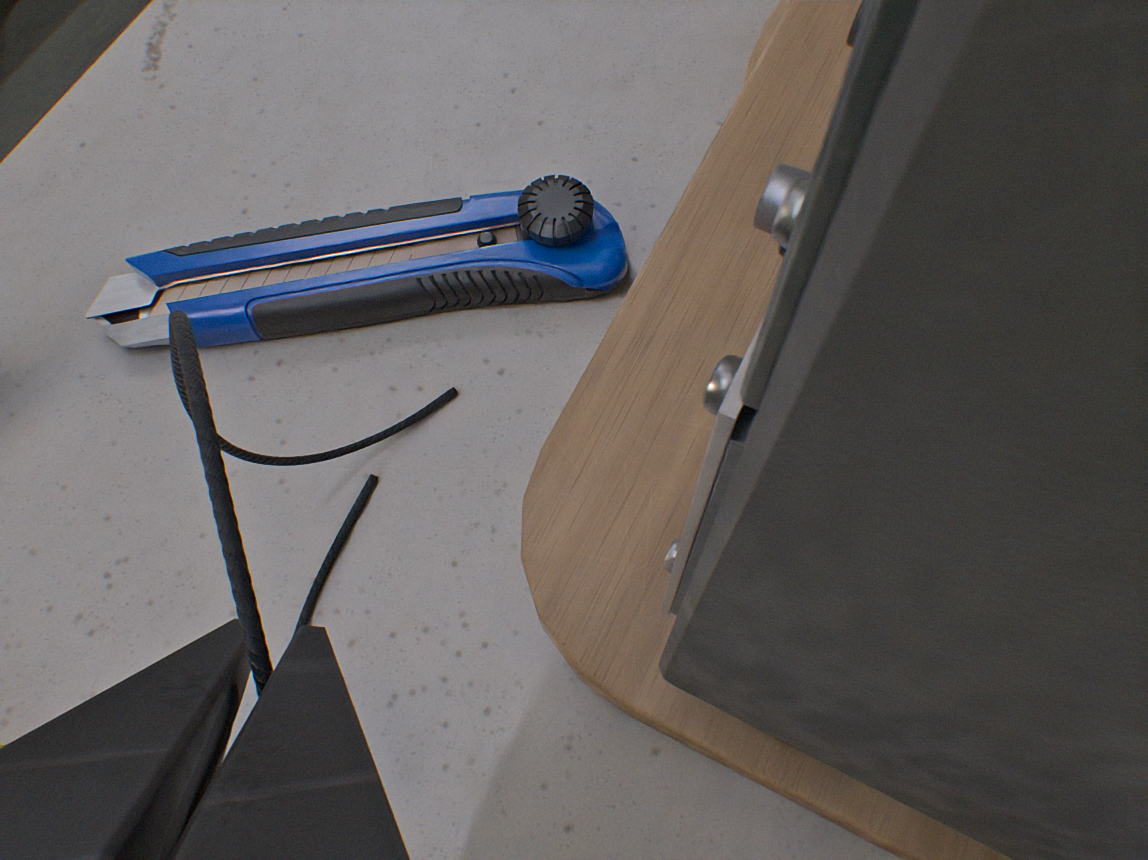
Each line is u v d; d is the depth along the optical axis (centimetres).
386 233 28.4
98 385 28.3
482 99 32.5
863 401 5.1
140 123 32.6
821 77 27.9
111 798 8.8
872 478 5.9
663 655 17.0
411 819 22.8
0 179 31.8
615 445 23.1
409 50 33.6
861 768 16.4
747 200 26.1
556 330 28.5
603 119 31.9
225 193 31.2
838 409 5.3
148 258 28.3
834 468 6.0
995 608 6.8
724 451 10.0
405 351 28.4
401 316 28.4
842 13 29.0
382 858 8.5
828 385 5.1
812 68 28.1
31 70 142.7
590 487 22.7
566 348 28.2
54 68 142.7
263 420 27.6
